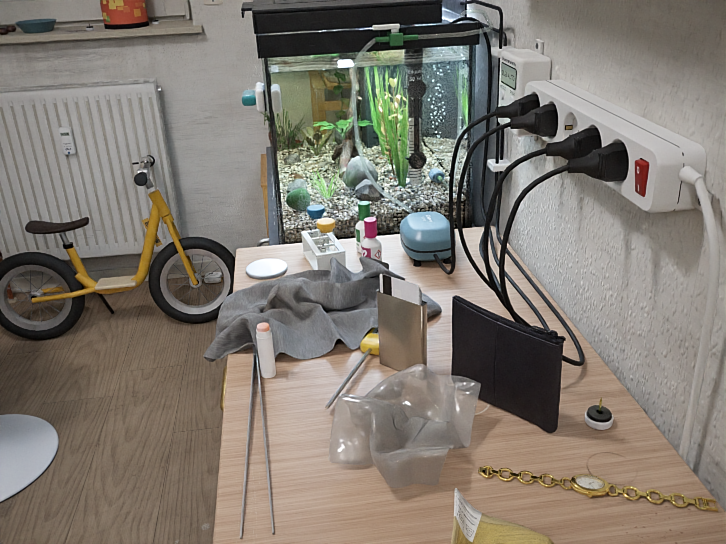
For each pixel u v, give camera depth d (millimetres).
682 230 604
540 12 872
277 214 1225
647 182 575
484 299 881
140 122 2389
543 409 636
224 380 906
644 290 679
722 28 526
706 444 598
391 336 732
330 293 862
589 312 811
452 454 624
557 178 868
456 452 626
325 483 598
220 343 793
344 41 971
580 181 801
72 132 2379
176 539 1554
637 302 695
